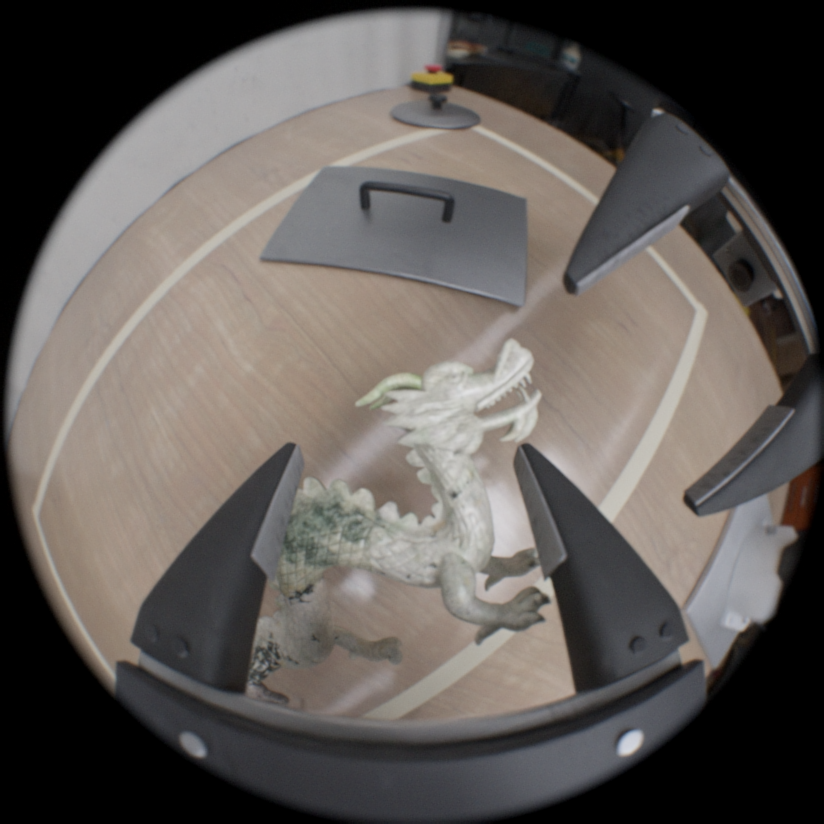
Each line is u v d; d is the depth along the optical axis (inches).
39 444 7.83
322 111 14.29
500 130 14.28
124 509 8.09
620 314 11.04
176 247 10.77
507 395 9.89
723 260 3.37
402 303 10.39
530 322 10.55
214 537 2.57
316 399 9.51
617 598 2.02
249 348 9.76
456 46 17.28
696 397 10.55
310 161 12.32
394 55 11.90
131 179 8.47
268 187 11.73
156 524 8.16
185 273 10.40
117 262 10.62
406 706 7.37
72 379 8.95
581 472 9.48
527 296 10.80
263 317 10.04
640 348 10.76
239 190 11.72
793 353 46.68
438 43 11.40
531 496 3.53
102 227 9.19
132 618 6.95
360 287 10.45
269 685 7.18
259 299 10.19
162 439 8.86
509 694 7.59
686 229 53.15
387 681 7.63
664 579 8.68
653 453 9.78
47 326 8.88
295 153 12.56
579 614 2.12
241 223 11.08
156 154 8.67
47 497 7.30
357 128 13.40
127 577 7.43
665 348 10.92
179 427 9.01
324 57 9.56
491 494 9.19
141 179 9.22
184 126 8.35
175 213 11.41
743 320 12.67
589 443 9.71
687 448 9.95
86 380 9.01
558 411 9.88
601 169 14.32
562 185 12.98
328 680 7.48
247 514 2.90
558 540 2.74
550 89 26.39
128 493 8.26
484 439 9.54
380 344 10.01
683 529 9.17
